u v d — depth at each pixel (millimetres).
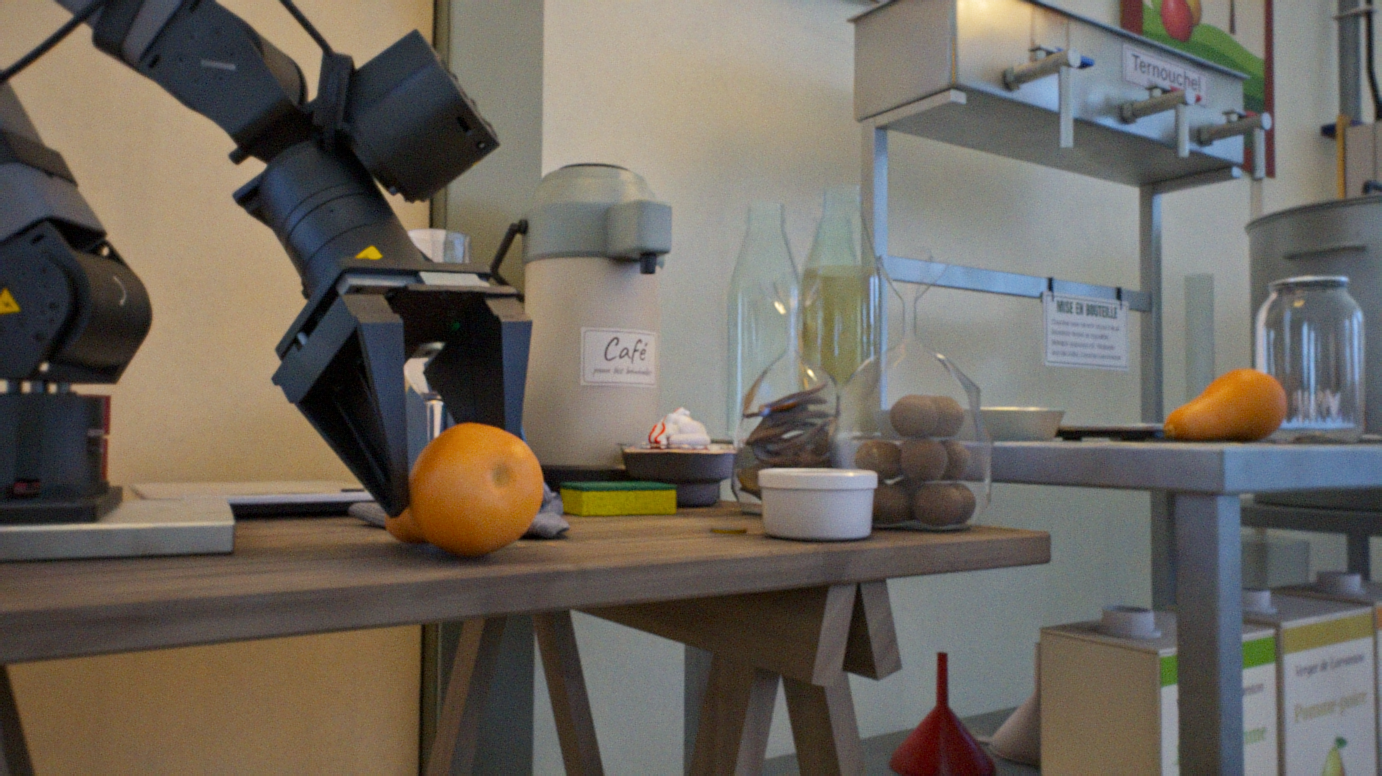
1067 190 1793
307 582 439
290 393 515
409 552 553
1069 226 1793
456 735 951
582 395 991
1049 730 845
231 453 1034
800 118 1467
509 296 583
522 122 1158
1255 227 1726
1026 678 1690
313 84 1088
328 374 506
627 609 778
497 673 1121
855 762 687
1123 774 790
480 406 573
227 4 1048
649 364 1025
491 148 579
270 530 669
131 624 399
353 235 541
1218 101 1486
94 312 562
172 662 1000
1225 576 681
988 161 1680
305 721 1064
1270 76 2145
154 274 1003
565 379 994
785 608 636
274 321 1061
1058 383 1761
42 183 578
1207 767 678
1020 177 1723
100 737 966
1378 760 1007
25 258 554
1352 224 1559
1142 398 1618
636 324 1012
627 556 546
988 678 1640
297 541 605
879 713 1517
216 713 1019
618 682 1270
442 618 468
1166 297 1953
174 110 1018
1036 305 1735
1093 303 1525
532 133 1164
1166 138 1410
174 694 1000
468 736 957
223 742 1022
